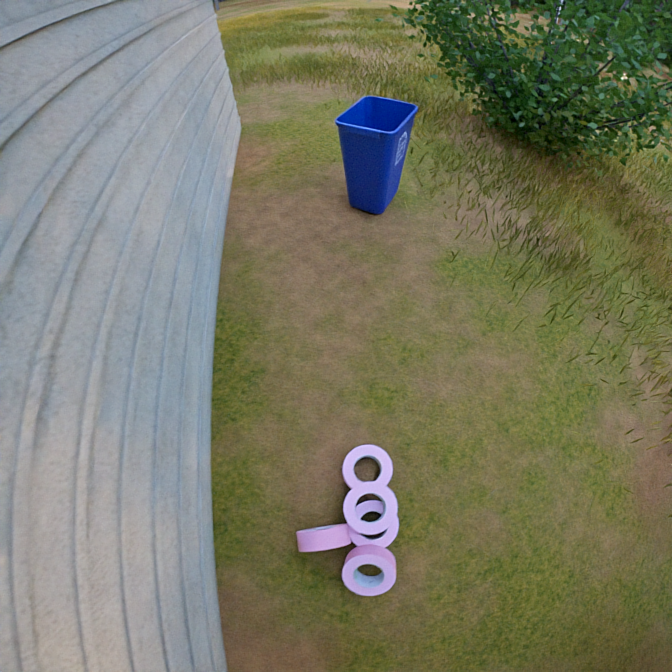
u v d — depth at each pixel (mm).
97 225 483
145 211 652
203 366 958
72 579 300
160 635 437
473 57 1410
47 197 342
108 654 294
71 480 363
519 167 1499
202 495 796
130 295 596
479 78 1401
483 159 1450
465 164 1482
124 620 365
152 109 659
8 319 288
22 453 279
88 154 434
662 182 1554
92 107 419
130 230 593
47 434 336
